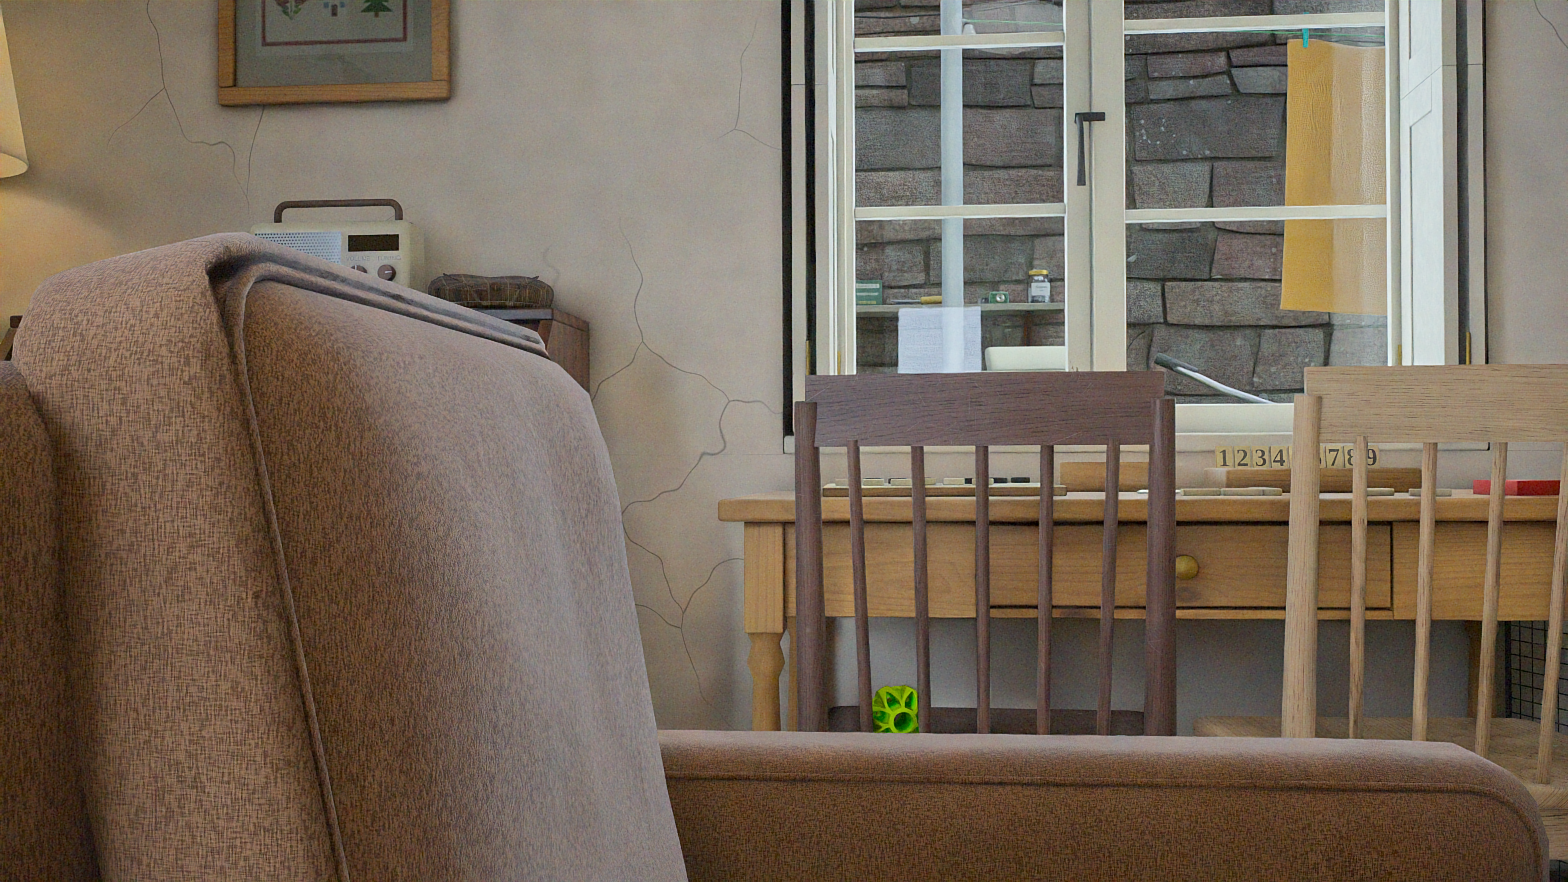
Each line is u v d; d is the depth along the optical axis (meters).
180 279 0.497
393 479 0.534
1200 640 2.446
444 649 0.543
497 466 0.645
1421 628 1.552
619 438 2.544
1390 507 1.851
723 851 0.970
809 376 1.638
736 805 0.976
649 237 2.542
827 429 1.633
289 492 0.505
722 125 2.528
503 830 0.565
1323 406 1.533
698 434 2.531
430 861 0.519
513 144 2.565
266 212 2.604
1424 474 1.528
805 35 2.491
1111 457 1.590
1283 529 1.896
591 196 2.551
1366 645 2.421
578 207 2.553
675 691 2.527
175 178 2.622
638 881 0.770
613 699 0.817
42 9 2.649
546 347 2.267
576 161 2.554
